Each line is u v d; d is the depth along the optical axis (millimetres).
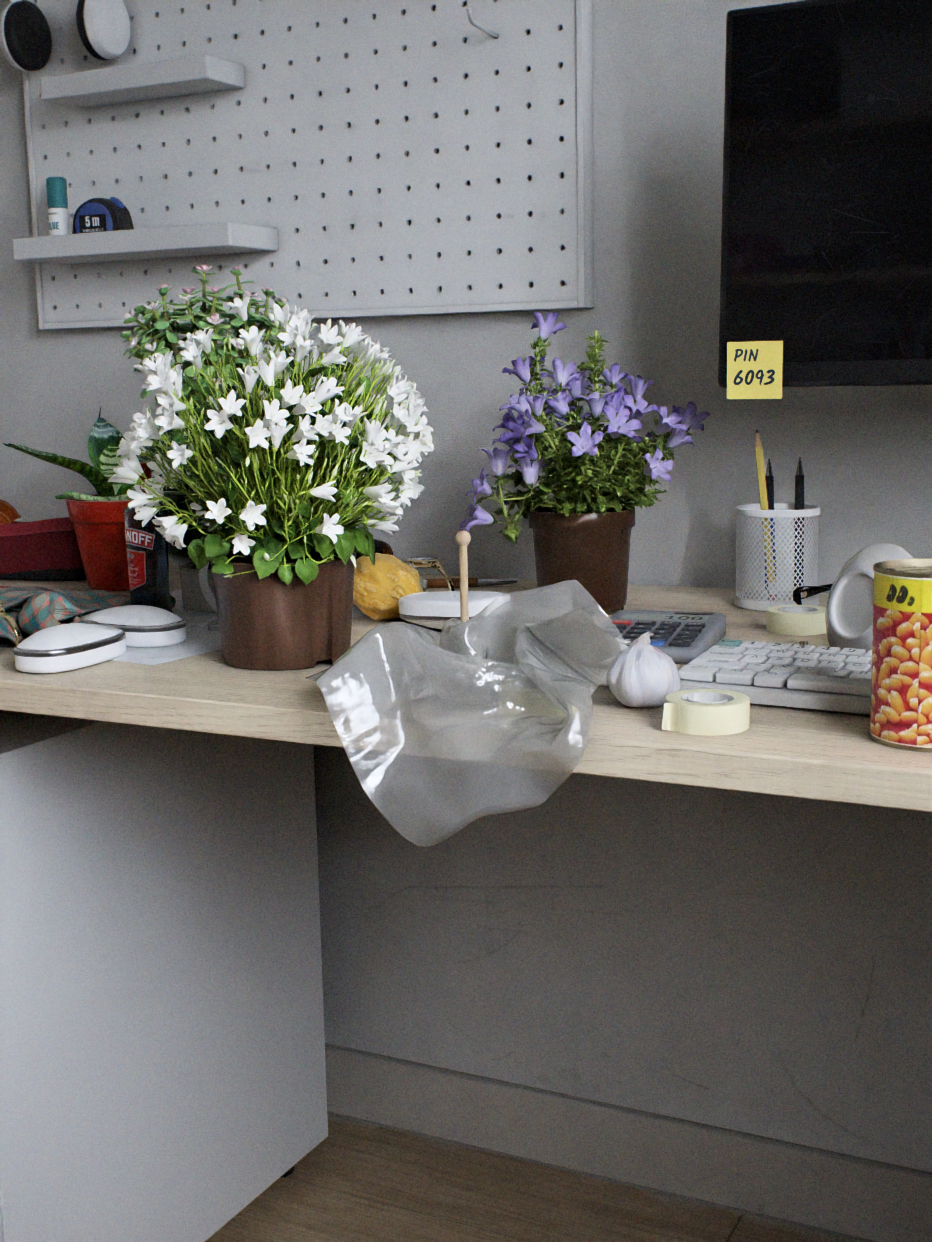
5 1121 1359
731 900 1697
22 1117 1379
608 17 1603
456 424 1760
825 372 1300
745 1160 1727
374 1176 1832
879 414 1540
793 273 1303
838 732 972
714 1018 1729
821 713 1026
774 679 1051
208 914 1619
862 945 1636
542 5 1606
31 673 1222
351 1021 1965
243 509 1143
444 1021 1898
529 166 1641
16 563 1782
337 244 1764
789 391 1578
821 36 1272
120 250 1784
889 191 1260
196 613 1513
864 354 1283
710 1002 1728
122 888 1488
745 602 1469
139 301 1906
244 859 1674
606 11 1602
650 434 1552
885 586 922
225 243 1716
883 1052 1644
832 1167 1680
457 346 1743
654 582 1679
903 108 1248
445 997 1892
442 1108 1907
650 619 1315
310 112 1753
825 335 1296
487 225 1675
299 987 1791
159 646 1325
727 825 1685
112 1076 1491
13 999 1360
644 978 1762
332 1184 1816
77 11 1789
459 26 1653
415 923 1895
